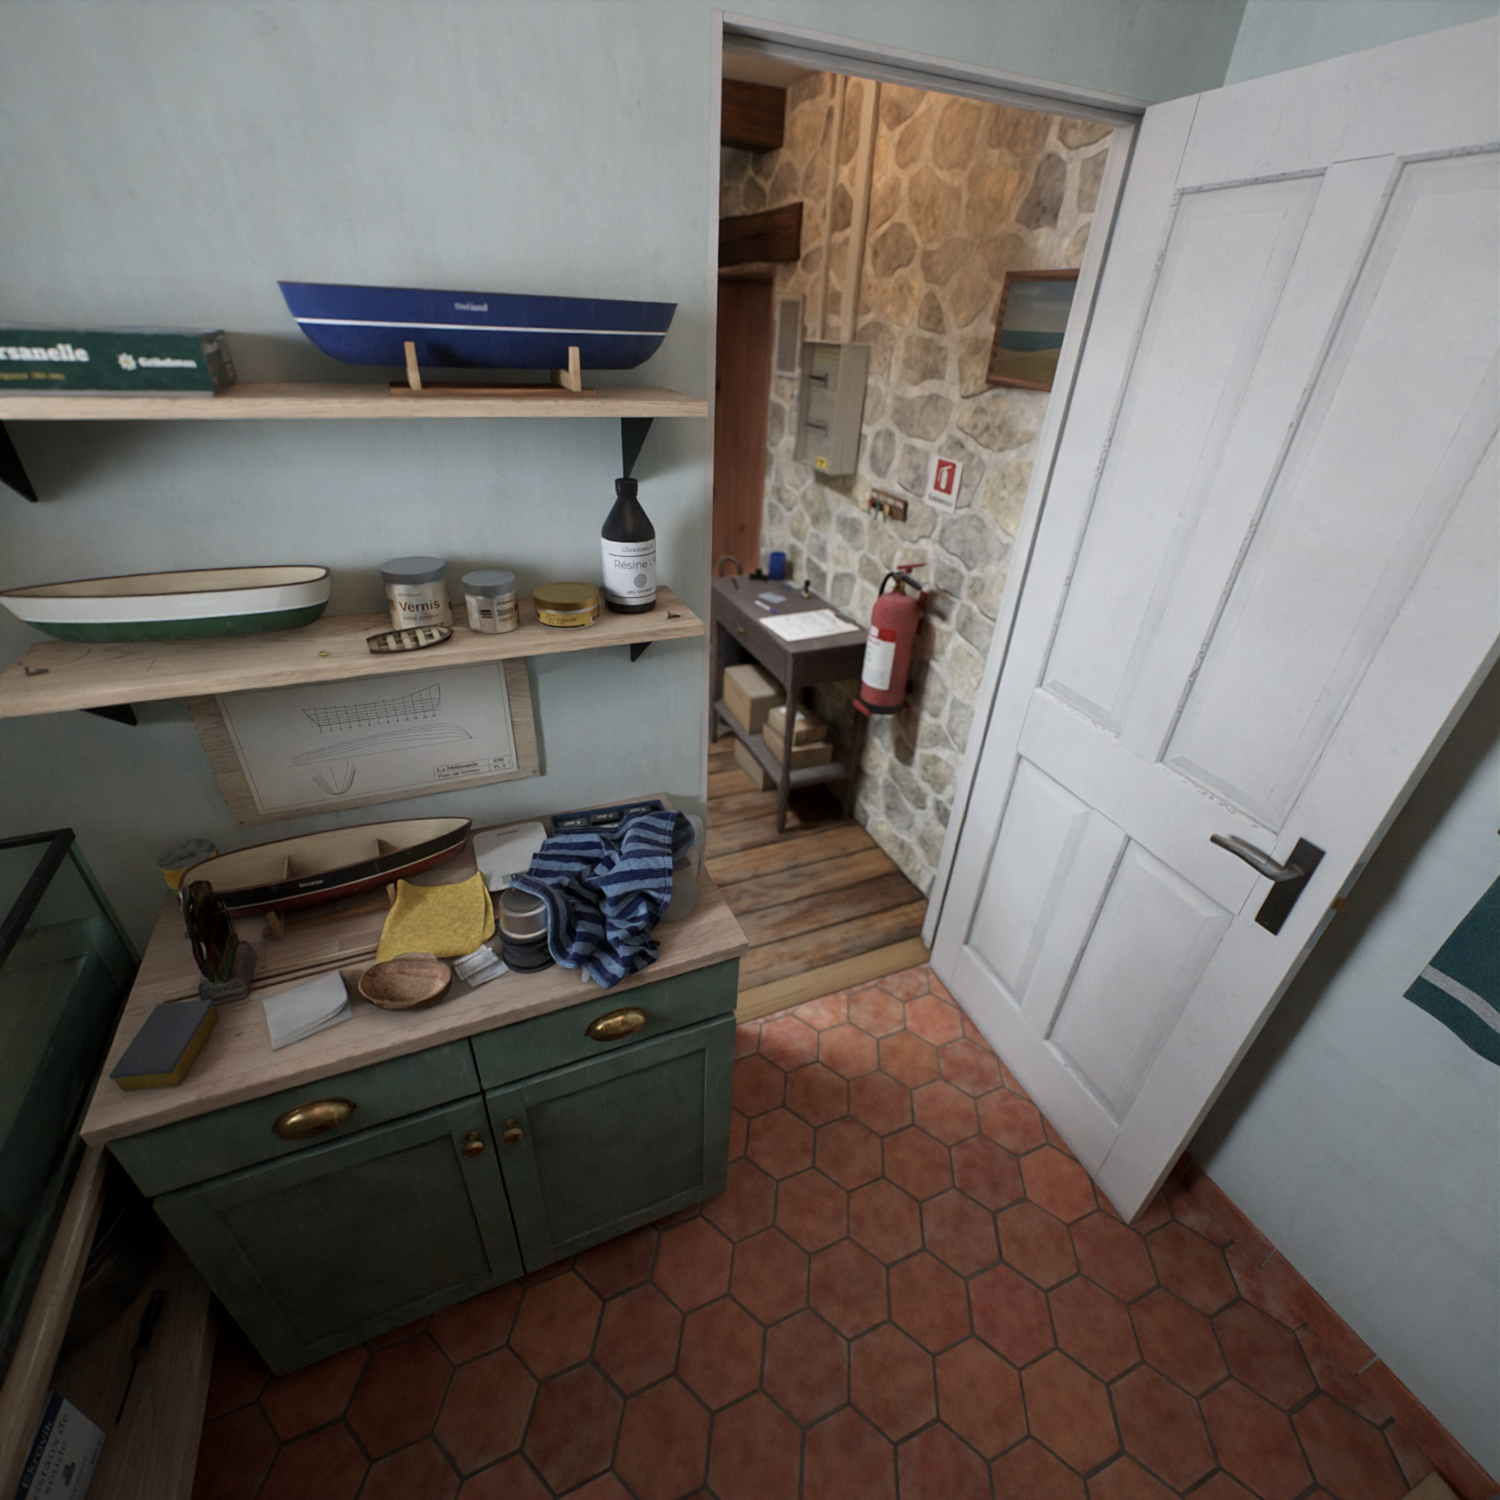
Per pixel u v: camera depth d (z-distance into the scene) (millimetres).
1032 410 1752
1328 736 1091
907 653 2254
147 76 776
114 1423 1082
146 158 804
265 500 1003
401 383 940
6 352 705
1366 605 1013
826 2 975
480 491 1104
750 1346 1405
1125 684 1415
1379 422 967
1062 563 1507
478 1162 1193
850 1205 1639
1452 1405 1267
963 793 2017
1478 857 1105
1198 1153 1666
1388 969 1244
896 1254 1556
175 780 1137
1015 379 1758
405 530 1090
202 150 818
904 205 2048
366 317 821
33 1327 804
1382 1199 1316
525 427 1085
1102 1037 1612
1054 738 1605
